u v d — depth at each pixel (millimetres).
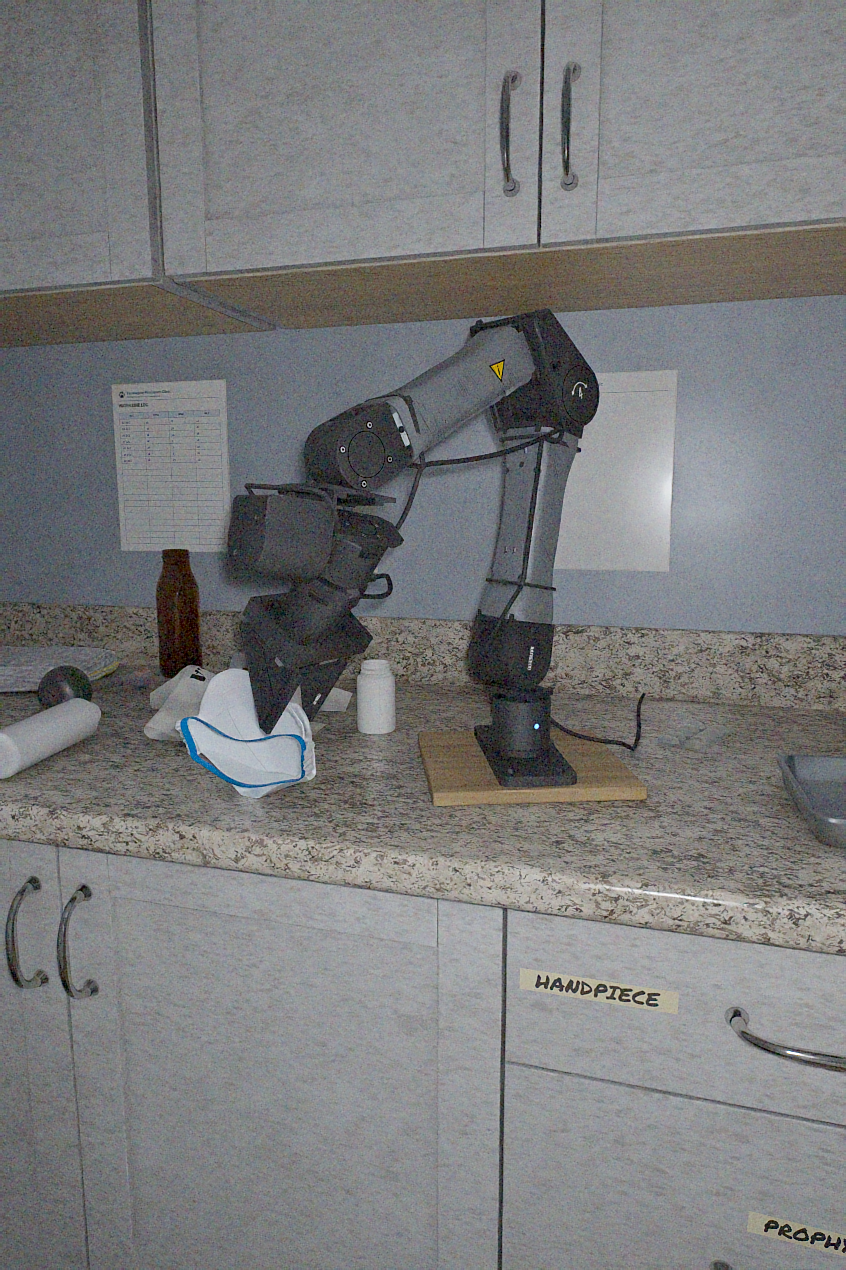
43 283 1042
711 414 1148
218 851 726
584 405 821
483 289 1049
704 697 1185
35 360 1441
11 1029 888
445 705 1162
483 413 1236
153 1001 827
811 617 1151
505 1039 715
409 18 877
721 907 609
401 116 895
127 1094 855
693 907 615
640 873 642
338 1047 773
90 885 817
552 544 840
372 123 905
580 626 1225
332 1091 783
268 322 1280
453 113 879
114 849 759
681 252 891
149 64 976
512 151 861
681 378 1151
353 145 914
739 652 1165
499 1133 731
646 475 1180
